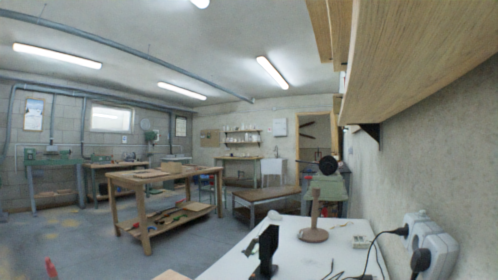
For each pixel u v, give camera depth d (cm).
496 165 9.7
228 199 424.4
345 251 62.5
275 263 60.3
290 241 77.2
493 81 9.2
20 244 94.7
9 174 152.6
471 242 12.0
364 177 121.2
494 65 8.2
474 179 14.5
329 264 55.7
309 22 179.8
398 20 10.5
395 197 53.5
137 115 441.1
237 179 511.2
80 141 294.7
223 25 191.1
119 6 129.1
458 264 13.2
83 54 197.0
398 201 49.9
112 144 375.7
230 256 65.8
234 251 69.8
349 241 70.0
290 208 302.4
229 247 206.1
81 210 258.0
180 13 161.5
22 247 92.6
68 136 276.2
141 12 147.5
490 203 9.9
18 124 173.4
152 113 486.4
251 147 547.8
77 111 293.3
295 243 74.9
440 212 23.6
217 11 164.7
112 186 201.5
